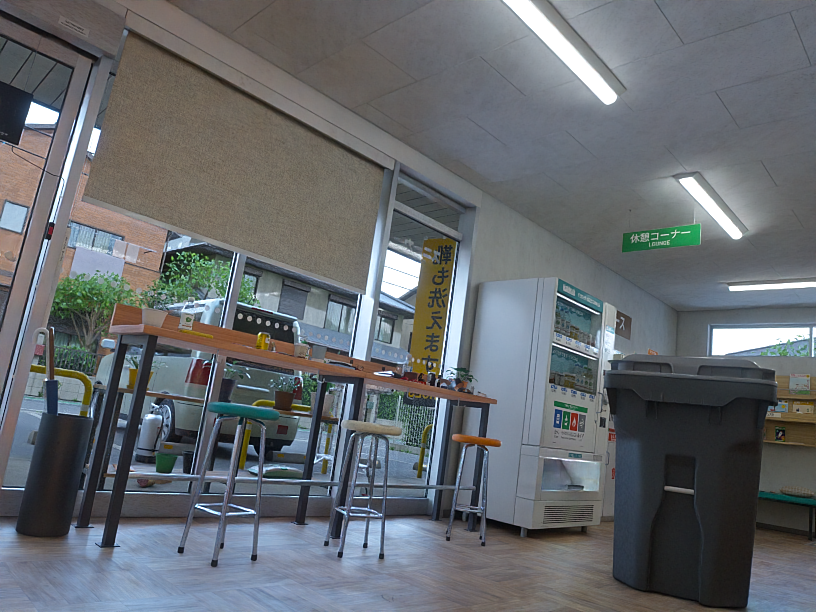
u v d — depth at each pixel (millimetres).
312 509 3661
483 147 4126
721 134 3511
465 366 4611
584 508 4417
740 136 3499
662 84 3123
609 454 5377
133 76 2928
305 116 3607
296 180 3620
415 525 3863
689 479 2850
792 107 3136
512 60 3113
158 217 2995
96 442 2605
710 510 2733
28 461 4067
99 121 4612
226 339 3115
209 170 3208
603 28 2767
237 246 3313
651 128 3567
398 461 9851
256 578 2197
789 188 4044
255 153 3421
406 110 3776
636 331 6905
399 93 3589
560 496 4175
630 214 4913
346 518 2760
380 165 4106
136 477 2408
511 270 5109
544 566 3125
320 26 3052
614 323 4882
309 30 3097
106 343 7705
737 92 3087
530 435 4075
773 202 4295
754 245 5181
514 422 4189
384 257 4034
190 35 3080
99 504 2776
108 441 2998
